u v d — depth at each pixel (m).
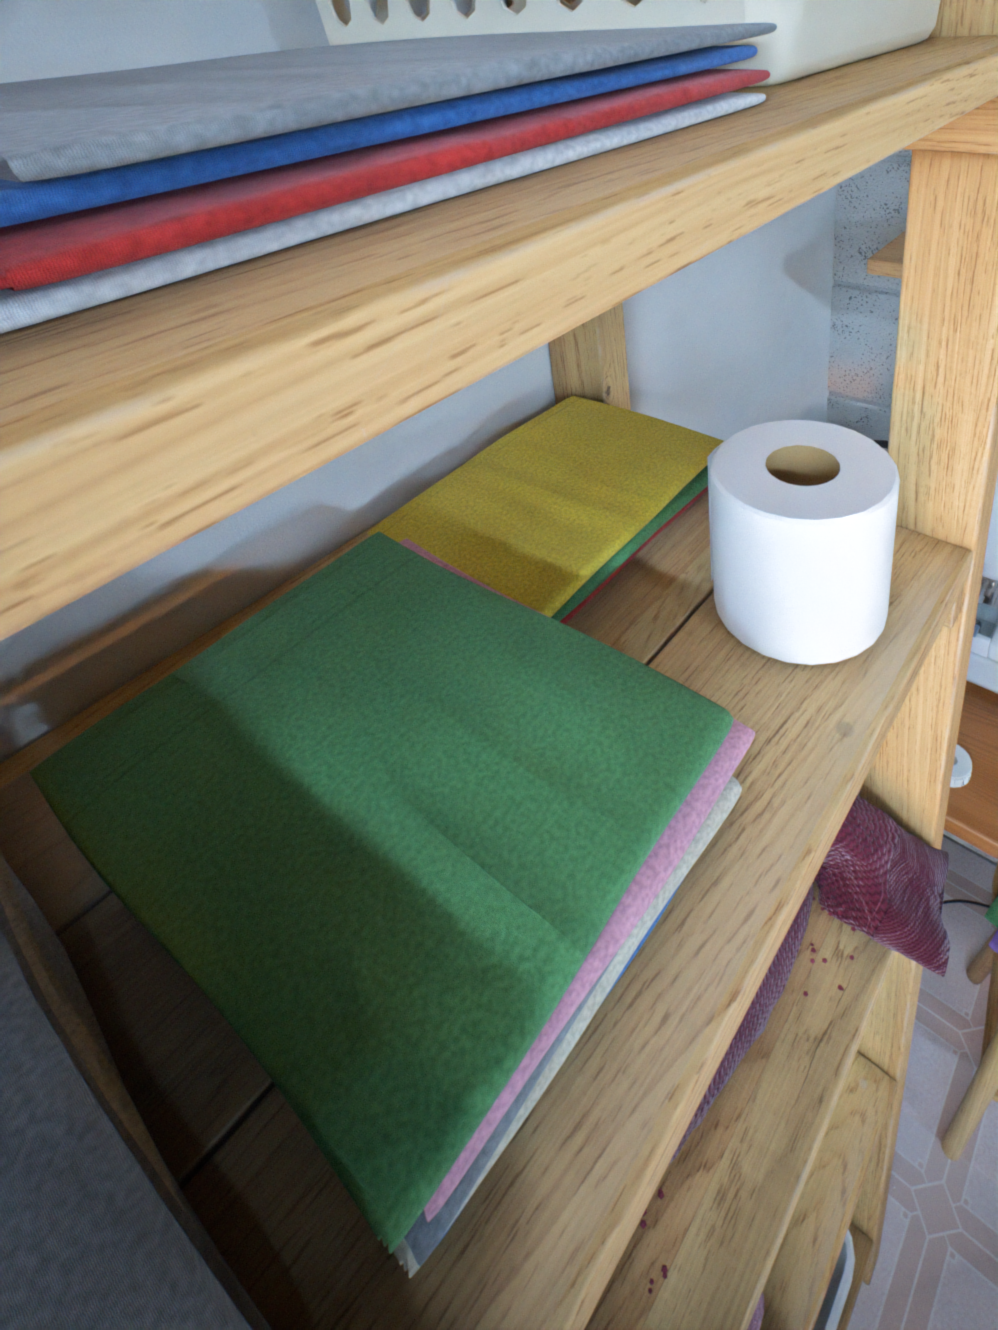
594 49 0.172
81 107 0.134
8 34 0.365
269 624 0.397
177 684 0.366
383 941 0.255
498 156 0.153
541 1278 0.235
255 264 0.124
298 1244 0.246
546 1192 0.252
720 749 0.328
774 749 0.392
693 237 0.162
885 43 0.335
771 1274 0.677
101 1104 0.179
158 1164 0.226
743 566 0.427
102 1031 0.303
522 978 0.244
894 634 0.453
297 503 0.538
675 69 0.206
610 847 0.279
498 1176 0.256
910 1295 0.990
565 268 0.132
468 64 0.147
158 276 0.114
